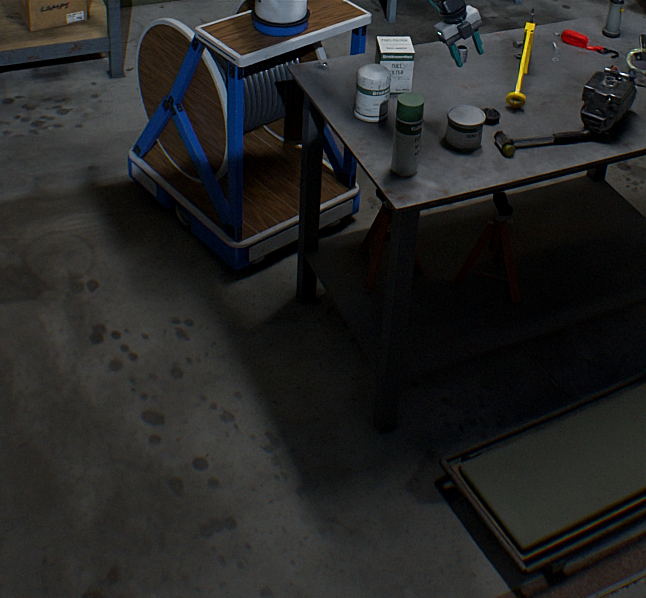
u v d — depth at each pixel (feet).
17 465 8.245
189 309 10.363
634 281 10.333
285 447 8.843
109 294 10.419
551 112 9.277
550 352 10.269
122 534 7.767
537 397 9.677
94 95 13.967
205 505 8.153
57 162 12.449
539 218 11.211
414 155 8.110
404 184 8.073
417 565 7.814
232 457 8.669
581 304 9.955
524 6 17.885
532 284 10.184
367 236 10.304
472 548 8.010
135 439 8.714
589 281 10.288
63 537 7.649
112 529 7.797
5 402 8.879
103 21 14.616
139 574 7.439
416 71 9.754
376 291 9.897
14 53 13.612
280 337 10.138
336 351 10.036
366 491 8.477
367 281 9.902
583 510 8.074
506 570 7.826
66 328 9.879
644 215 12.584
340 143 13.499
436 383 9.753
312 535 7.996
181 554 7.670
